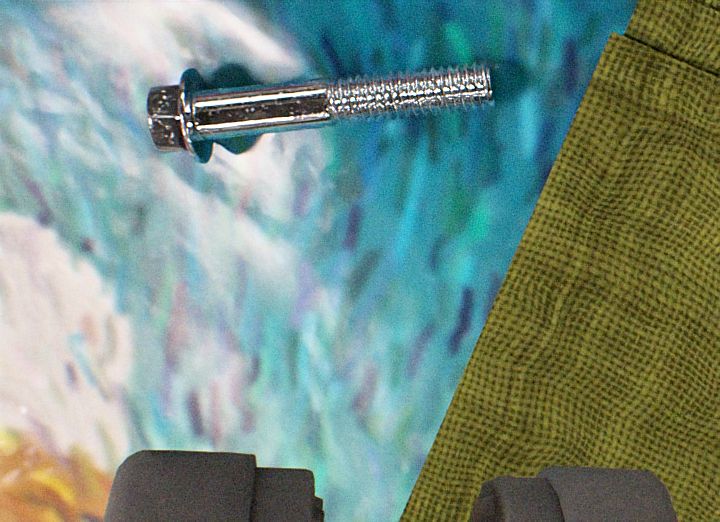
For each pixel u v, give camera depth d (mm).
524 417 197
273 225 201
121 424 203
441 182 200
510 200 200
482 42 199
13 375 203
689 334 195
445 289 201
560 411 196
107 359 203
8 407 203
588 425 196
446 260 200
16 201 202
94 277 203
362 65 198
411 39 198
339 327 202
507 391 197
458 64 195
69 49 201
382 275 201
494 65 199
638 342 195
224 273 202
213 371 203
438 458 197
